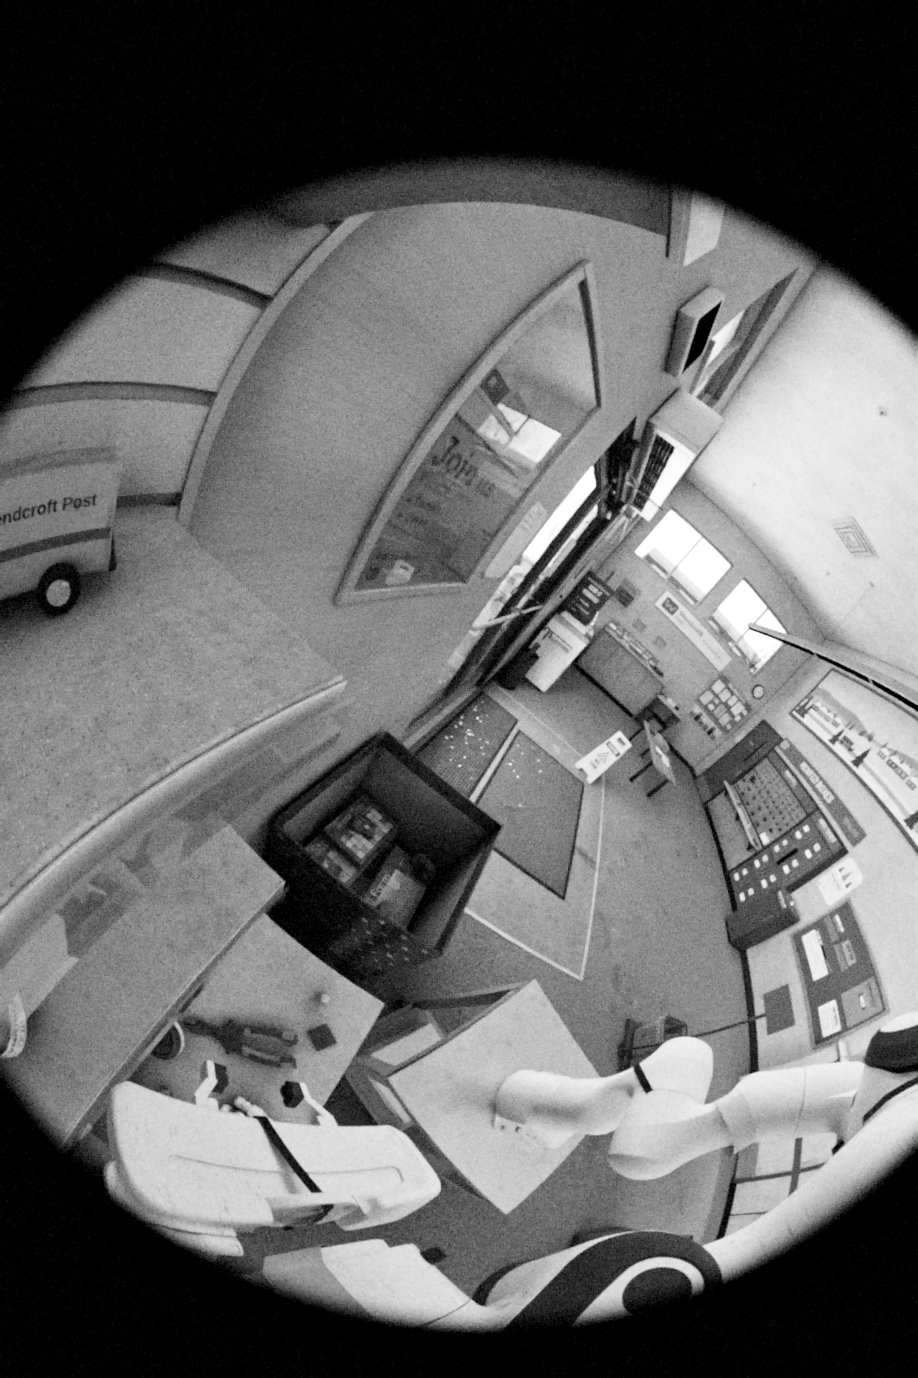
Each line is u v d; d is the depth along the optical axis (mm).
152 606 74
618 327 241
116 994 83
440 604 802
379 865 1306
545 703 4153
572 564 2567
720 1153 732
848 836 2386
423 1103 340
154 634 70
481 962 1452
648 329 266
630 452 934
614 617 6065
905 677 2201
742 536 4369
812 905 2378
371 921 778
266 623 107
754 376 1058
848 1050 793
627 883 2590
